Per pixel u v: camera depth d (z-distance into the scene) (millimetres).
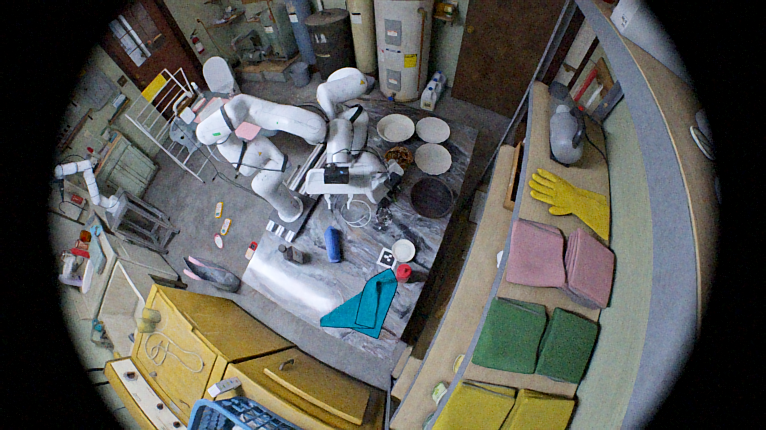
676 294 78
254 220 2042
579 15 1028
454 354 790
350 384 1258
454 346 802
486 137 2283
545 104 672
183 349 800
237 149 732
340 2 1961
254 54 2509
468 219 1423
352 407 945
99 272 928
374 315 959
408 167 1193
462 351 793
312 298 998
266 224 2023
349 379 1428
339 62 2366
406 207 1135
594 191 548
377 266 1042
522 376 396
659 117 120
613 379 281
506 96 2134
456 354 790
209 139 605
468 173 2135
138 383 641
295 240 1095
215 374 770
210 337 899
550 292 460
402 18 1528
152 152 2419
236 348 978
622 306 363
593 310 430
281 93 2651
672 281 84
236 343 1033
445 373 765
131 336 831
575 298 425
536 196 536
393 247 1048
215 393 608
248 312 1744
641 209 391
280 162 841
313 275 1035
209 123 566
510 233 539
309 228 1114
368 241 1083
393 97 2425
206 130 580
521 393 370
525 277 455
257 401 737
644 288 312
